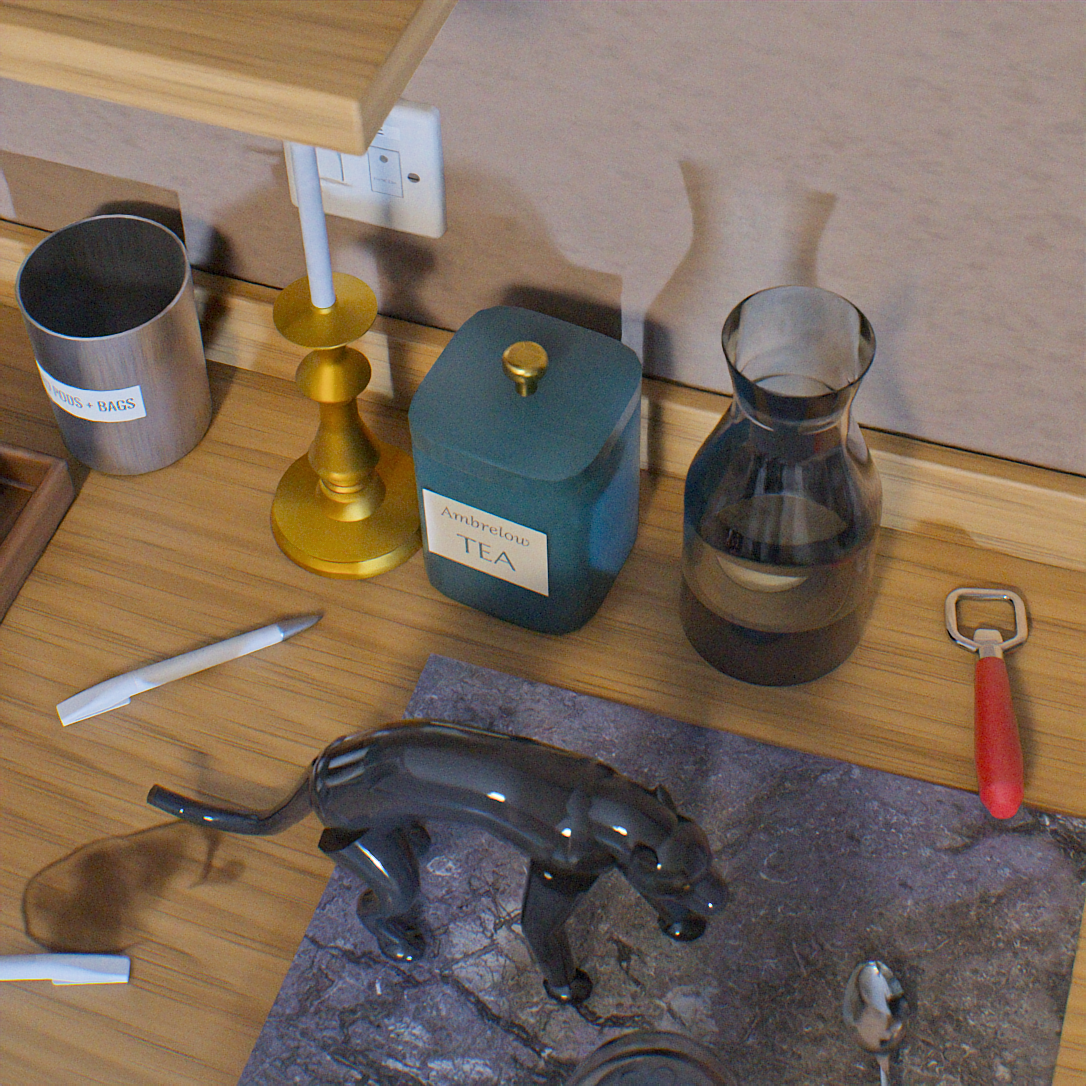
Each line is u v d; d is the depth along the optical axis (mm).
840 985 855
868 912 882
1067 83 859
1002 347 970
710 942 871
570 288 1036
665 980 857
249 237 1088
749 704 971
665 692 976
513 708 966
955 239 935
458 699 969
